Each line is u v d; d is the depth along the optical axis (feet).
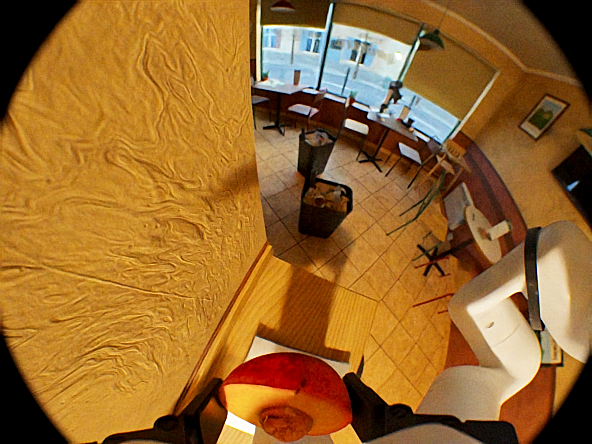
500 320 0.282
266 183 5.820
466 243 3.502
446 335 3.512
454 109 4.562
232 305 0.783
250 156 0.433
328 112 7.830
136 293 0.209
